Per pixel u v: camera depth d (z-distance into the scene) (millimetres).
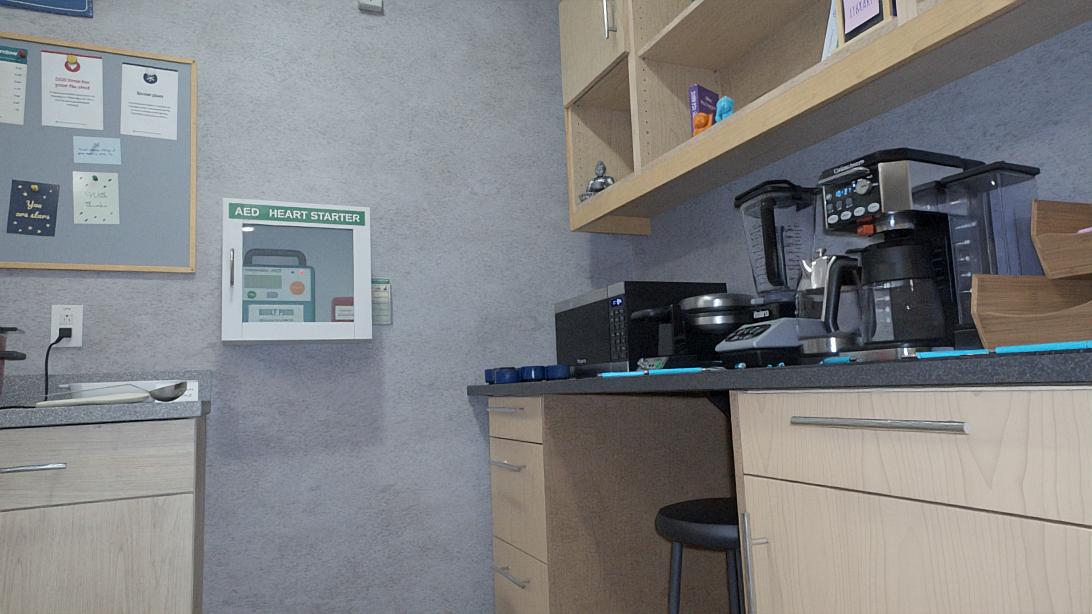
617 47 2110
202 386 2018
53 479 1462
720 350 1698
